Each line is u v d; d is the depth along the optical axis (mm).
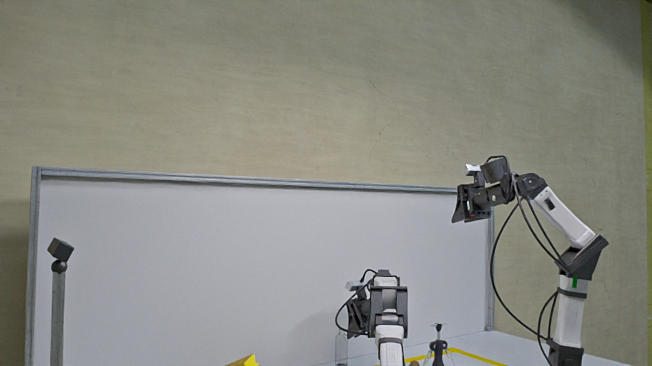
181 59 1489
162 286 1318
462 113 2147
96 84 1356
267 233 1500
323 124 1755
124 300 1263
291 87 1691
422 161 2006
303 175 1702
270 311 1495
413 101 1993
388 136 1915
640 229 2978
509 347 1799
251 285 1464
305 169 1708
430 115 2041
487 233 2076
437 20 2088
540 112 2459
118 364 1247
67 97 1315
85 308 1210
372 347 1709
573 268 1240
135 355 1271
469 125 2168
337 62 1799
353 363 1599
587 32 2738
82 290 1208
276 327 1504
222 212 1422
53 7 1304
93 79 1353
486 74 2245
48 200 1175
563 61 2592
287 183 1523
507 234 2279
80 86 1334
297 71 1706
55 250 806
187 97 1494
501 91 2298
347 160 1805
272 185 1516
